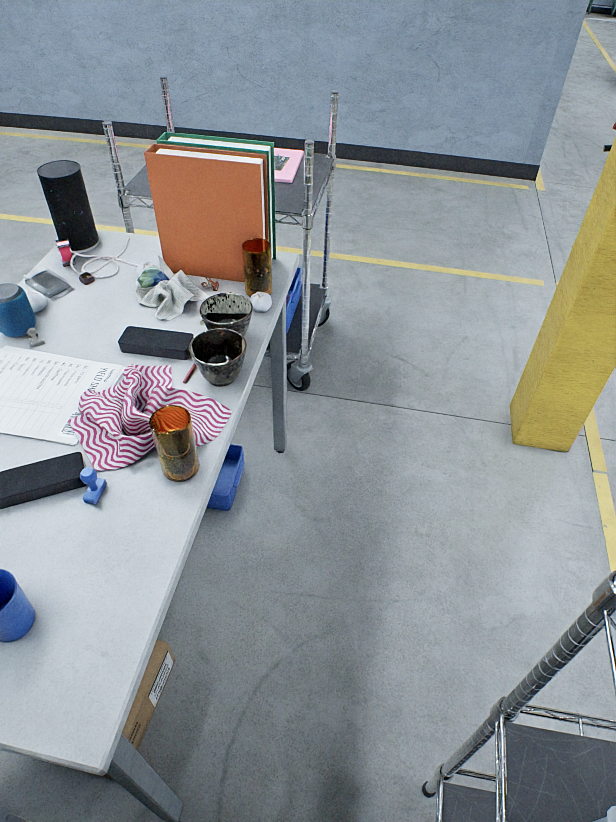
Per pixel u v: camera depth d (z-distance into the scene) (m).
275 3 3.163
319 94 3.474
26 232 2.976
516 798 0.748
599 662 1.517
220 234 1.291
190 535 0.894
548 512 1.850
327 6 3.129
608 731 1.397
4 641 0.761
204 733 1.372
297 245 2.953
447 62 3.220
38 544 0.871
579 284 1.565
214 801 1.274
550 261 2.927
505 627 1.579
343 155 3.715
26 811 1.245
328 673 1.481
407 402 2.181
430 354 2.381
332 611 1.599
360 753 1.352
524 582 1.676
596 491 1.913
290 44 3.302
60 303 1.297
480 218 3.223
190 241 1.319
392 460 1.982
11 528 0.888
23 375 1.122
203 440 1.011
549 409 1.895
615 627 0.523
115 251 1.456
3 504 0.906
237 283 1.371
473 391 2.235
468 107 3.370
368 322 2.519
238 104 3.606
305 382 2.131
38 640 0.769
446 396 2.211
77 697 0.721
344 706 1.425
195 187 1.218
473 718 1.413
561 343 1.699
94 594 0.818
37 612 0.796
